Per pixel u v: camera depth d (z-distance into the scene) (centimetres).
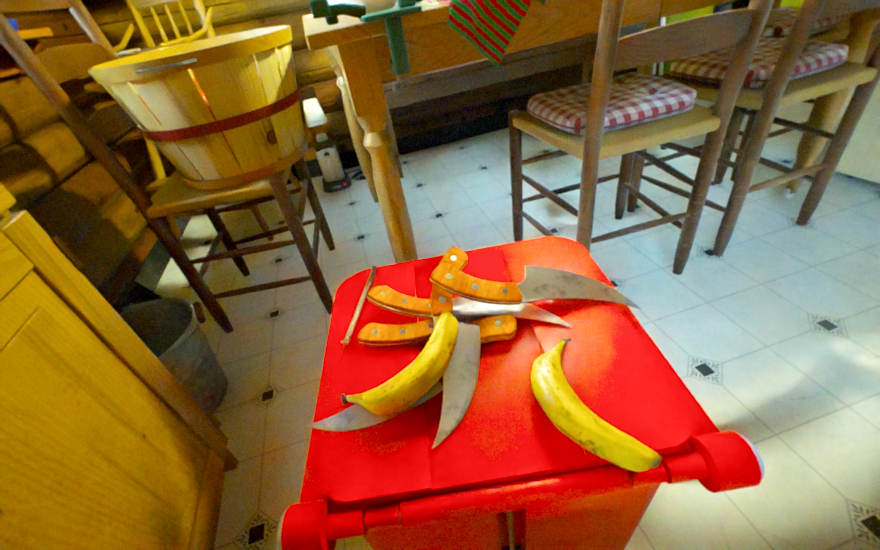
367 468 37.8
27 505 39.9
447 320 44.7
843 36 126.9
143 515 54.4
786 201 133.3
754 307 100.0
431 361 40.7
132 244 150.6
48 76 79.8
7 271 45.1
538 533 47.9
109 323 58.7
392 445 39.3
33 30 107.4
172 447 64.6
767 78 93.9
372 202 177.6
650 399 38.9
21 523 38.8
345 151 216.6
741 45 77.4
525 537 49.1
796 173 107.9
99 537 46.8
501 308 50.8
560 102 98.0
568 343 45.9
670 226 132.5
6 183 101.8
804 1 78.8
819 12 78.6
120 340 59.9
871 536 61.2
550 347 45.9
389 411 40.0
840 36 126.5
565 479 34.9
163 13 165.7
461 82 181.1
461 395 42.0
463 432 39.7
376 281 61.4
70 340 51.0
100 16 160.9
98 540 46.5
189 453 68.6
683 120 88.0
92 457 49.1
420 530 43.4
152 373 65.0
